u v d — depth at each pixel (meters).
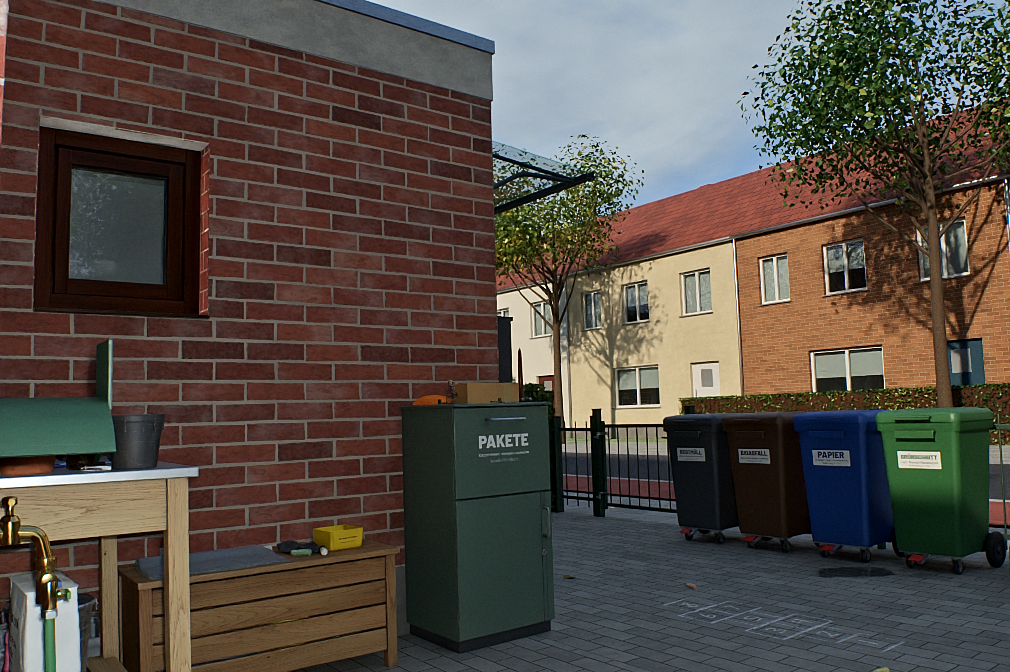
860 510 4.486
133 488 1.655
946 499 4.089
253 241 3.134
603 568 4.688
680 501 5.550
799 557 4.777
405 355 3.520
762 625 3.340
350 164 3.429
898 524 4.313
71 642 1.623
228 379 3.027
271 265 3.171
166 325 2.898
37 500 1.541
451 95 3.797
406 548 3.423
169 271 3.031
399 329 3.514
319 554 2.875
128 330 2.815
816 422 4.667
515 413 3.346
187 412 2.919
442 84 3.759
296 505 3.151
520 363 3.553
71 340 2.693
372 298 3.442
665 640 3.186
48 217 2.766
